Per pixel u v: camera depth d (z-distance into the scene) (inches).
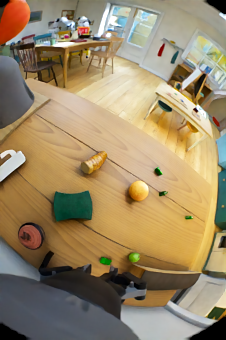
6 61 6.45
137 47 93.44
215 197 54.80
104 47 109.04
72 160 12.80
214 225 46.68
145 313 5.55
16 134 12.45
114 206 11.78
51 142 13.10
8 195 9.58
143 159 14.82
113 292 2.28
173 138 63.81
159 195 13.22
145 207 12.38
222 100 77.91
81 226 10.33
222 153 66.62
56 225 9.82
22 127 13.03
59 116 14.86
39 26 48.07
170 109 56.99
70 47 39.87
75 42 40.76
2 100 9.28
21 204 9.68
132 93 73.94
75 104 16.37
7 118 11.34
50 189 11.06
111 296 1.98
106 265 9.09
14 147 11.75
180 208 13.18
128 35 82.61
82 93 63.17
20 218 9.09
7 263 5.31
